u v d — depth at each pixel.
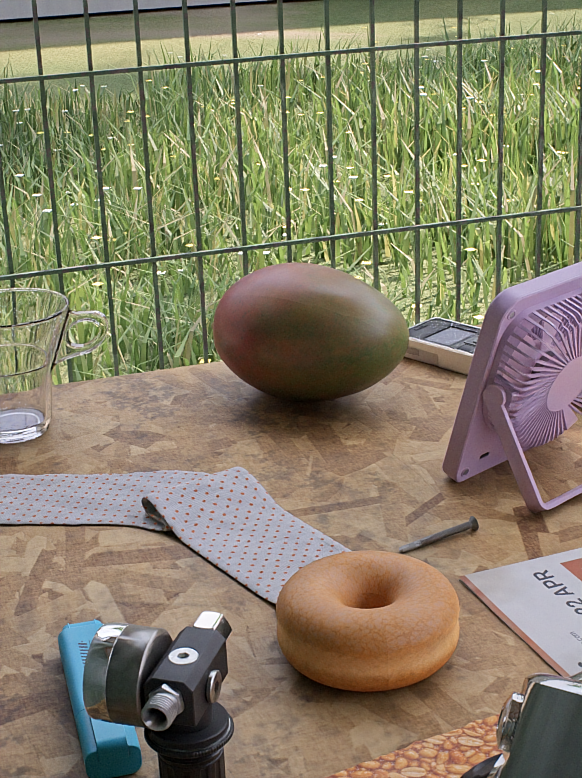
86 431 1.009
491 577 0.793
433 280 3.901
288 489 0.911
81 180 4.915
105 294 3.668
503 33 1.533
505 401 0.856
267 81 6.069
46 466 0.956
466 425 0.883
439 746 0.631
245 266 1.539
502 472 0.922
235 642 0.744
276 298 0.996
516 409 0.858
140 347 3.327
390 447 0.965
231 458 0.958
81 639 0.721
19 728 0.679
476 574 0.796
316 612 0.693
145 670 0.593
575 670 0.706
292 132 5.214
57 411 1.045
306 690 0.701
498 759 0.522
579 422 0.992
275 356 0.990
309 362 0.983
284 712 0.684
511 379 0.878
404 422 1.004
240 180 1.503
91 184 4.664
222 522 0.865
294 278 1.005
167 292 3.858
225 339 1.018
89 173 4.646
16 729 0.679
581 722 0.435
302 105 5.670
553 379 0.867
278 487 0.914
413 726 0.670
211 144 5.137
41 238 4.201
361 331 0.982
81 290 3.708
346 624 0.683
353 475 0.927
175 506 0.869
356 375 0.989
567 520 0.857
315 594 0.707
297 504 0.891
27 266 3.786
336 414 1.021
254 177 4.400
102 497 0.904
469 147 4.792
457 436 0.892
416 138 1.546
